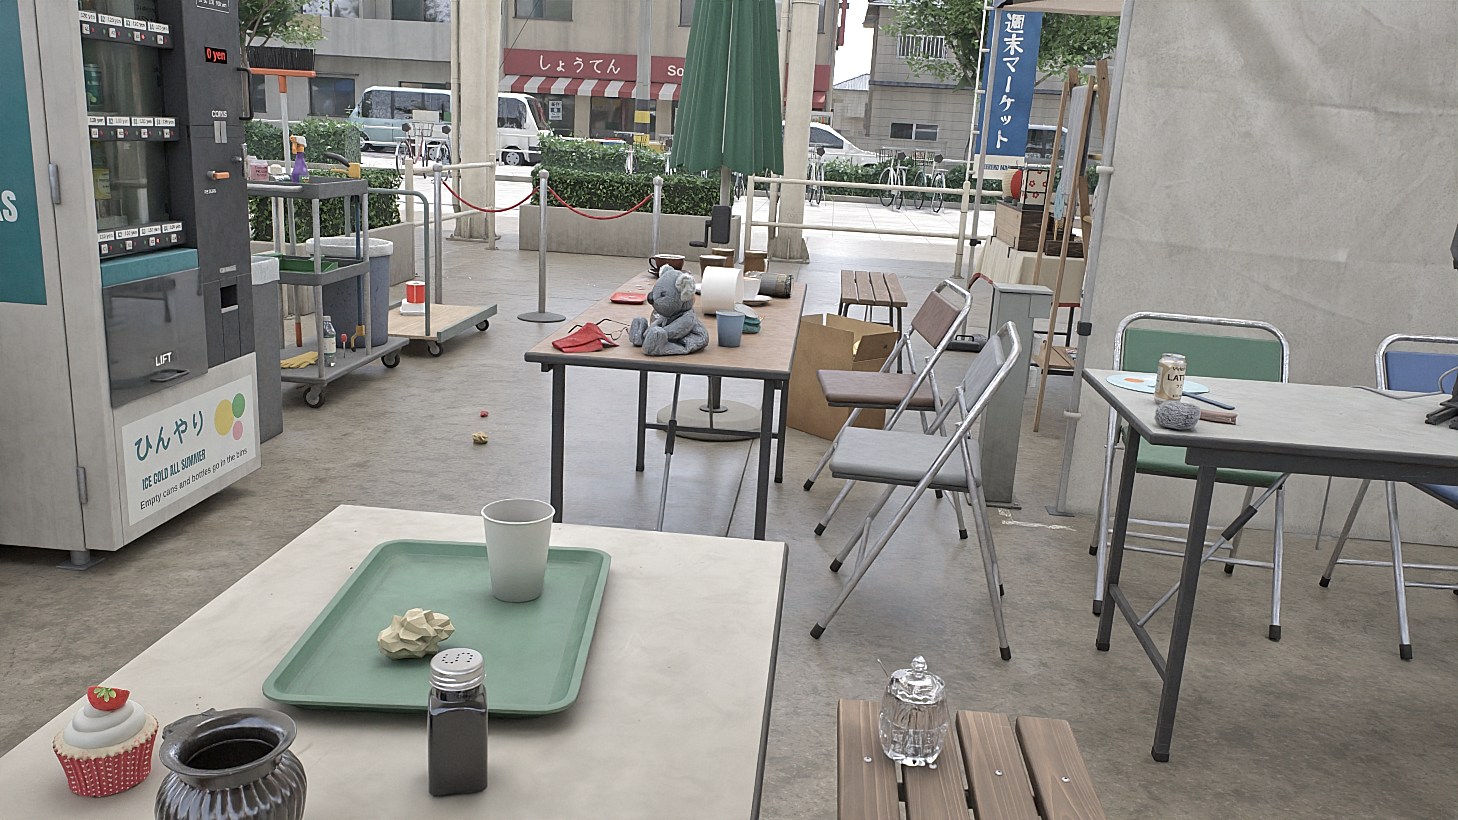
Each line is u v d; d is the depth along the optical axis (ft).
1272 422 7.193
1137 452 8.551
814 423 14.825
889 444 9.263
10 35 8.290
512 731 3.070
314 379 14.528
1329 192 11.098
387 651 3.365
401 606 3.775
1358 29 10.705
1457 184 11.038
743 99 13.456
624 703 3.251
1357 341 11.447
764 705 3.290
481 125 34.804
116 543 9.253
